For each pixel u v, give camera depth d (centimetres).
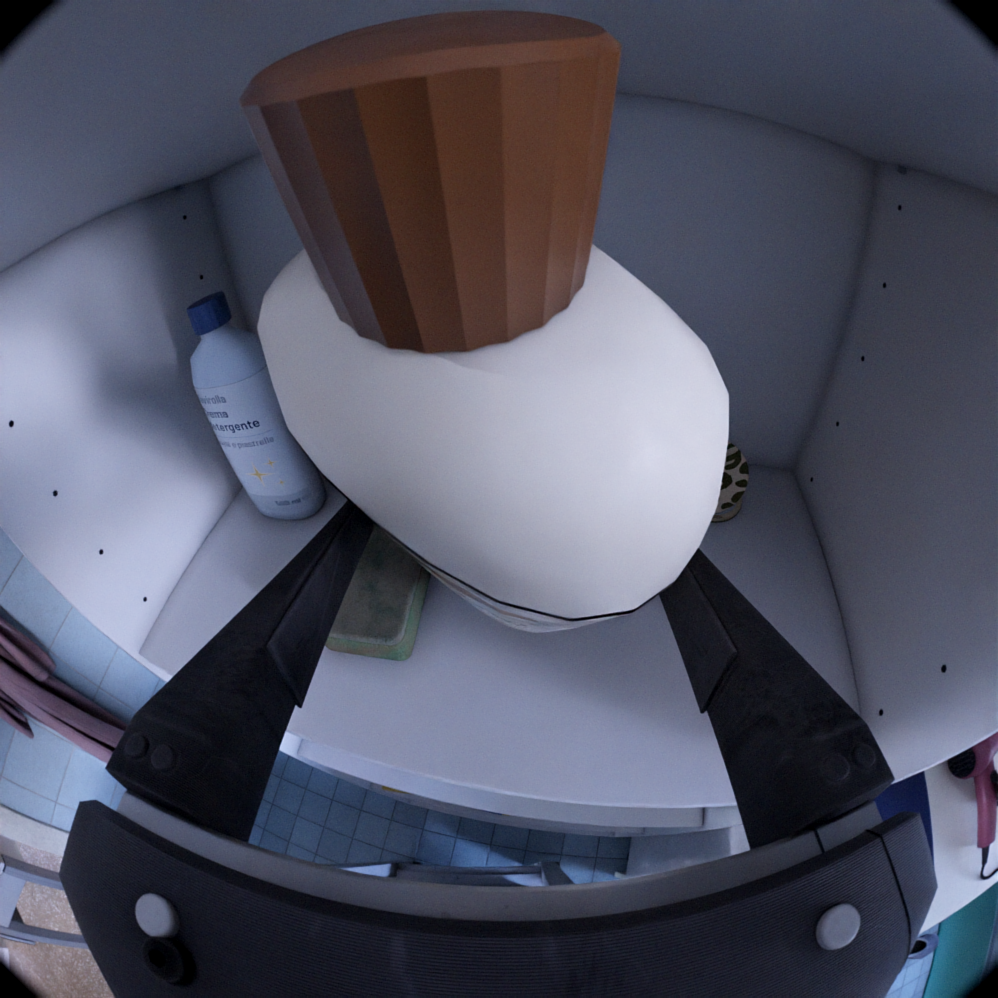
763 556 29.5
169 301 25.6
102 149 6.0
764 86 9.4
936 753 10.7
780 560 29.0
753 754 5.2
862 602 22.3
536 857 89.4
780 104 11.2
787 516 32.1
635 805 18.8
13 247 7.4
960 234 9.2
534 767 20.8
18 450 14.2
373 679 25.0
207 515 34.7
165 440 28.5
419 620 27.7
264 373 26.3
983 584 10.7
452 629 27.5
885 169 13.5
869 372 22.3
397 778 47.2
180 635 27.0
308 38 5.7
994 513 10.3
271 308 5.2
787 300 25.4
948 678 11.9
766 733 5.1
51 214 8.0
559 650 25.9
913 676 15.0
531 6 5.8
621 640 26.0
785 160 17.6
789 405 31.8
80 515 20.3
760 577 28.2
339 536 10.0
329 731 22.4
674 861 49.6
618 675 24.4
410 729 22.7
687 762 19.9
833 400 28.1
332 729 22.6
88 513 21.0
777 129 16.1
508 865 88.1
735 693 6.2
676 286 27.5
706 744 20.4
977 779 18.8
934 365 14.8
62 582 18.4
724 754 6.2
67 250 13.8
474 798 45.2
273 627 6.9
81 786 39.5
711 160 19.7
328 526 10.2
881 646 19.0
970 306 10.4
